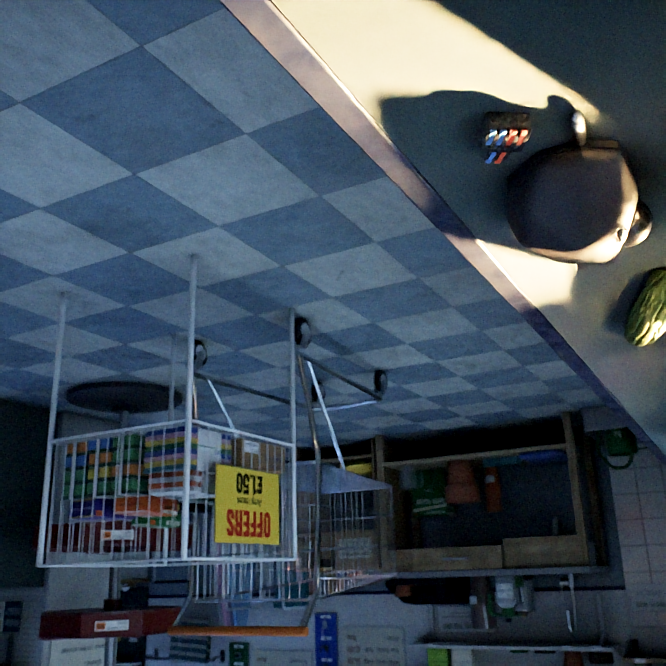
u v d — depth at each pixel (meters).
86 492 2.046
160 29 1.194
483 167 0.478
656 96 0.411
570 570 3.964
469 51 0.370
